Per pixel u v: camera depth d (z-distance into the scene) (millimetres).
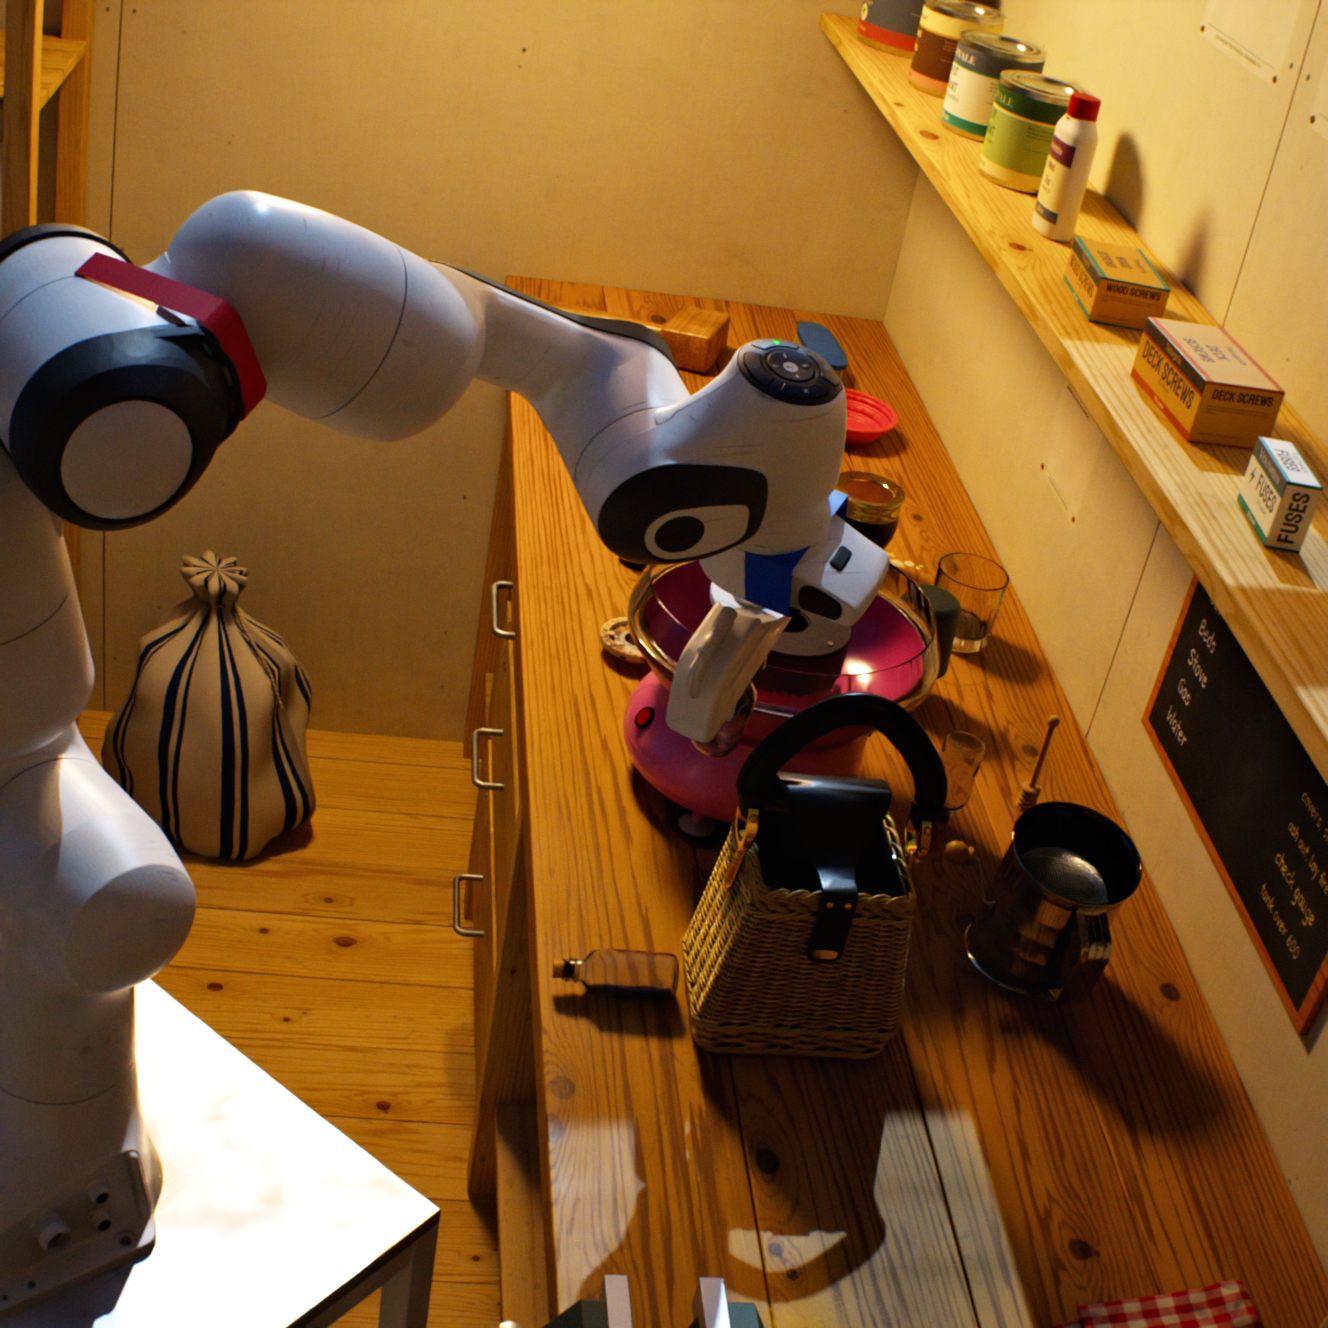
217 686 2739
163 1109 1365
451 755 3235
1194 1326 1244
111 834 1041
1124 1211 1361
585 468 1159
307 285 921
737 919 1374
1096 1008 1562
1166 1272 1313
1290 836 1462
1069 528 2037
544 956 1504
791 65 2634
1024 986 1557
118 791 1090
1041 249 1768
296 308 921
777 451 1145
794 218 2774
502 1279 2070
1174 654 1718
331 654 3143
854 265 2828
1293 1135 1418
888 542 2122
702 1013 1410
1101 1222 1348
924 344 2653
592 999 1470
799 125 2689
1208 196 1721
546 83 2616
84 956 1022
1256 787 1530
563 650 1903
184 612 2807
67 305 877
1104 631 1915
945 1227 1322
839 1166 1359
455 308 995
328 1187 1332
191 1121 1360
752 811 1347
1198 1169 1411
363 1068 2567
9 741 988
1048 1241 1324
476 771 2340
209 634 2740
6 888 1041
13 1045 1140
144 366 852
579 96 2633
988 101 2058
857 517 2086
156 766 2806
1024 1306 1267
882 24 2403
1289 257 1549
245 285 905
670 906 1585
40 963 1053
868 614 1779
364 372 959
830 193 2756
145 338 863
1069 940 1511
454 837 3044
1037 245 1777
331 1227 1300
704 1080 1414
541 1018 1442
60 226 954
